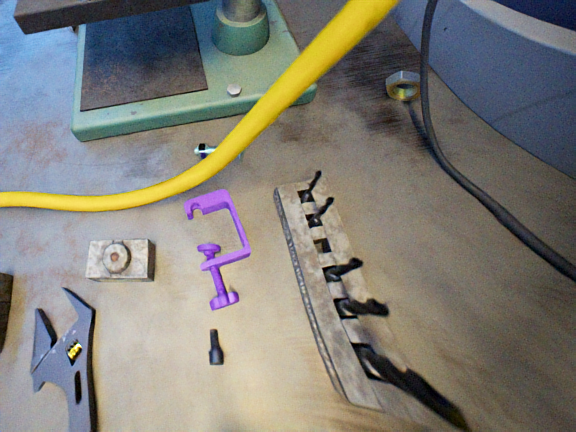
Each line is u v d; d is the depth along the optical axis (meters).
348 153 0.373
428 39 0.329
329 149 0.379
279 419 0.260
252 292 0.304
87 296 0.320
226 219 0.348
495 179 0.338
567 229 0.318
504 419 0.265
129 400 0.273
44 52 0.545
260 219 0.344
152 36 0.477
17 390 0.290
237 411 0.262
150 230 0.352
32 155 0.428
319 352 0.273
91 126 0.404
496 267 0.301
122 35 0.487
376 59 0.446
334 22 0.161
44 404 0.282
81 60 0.472
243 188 0.366
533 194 0.331
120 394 0.275
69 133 0.441
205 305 0.303
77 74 0.457
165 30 0.481
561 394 0.273
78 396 0.274
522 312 0.289
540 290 0.296
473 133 0.366
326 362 0.261
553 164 0.343
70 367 0.279
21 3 0.293
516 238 0.312
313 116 0.407
